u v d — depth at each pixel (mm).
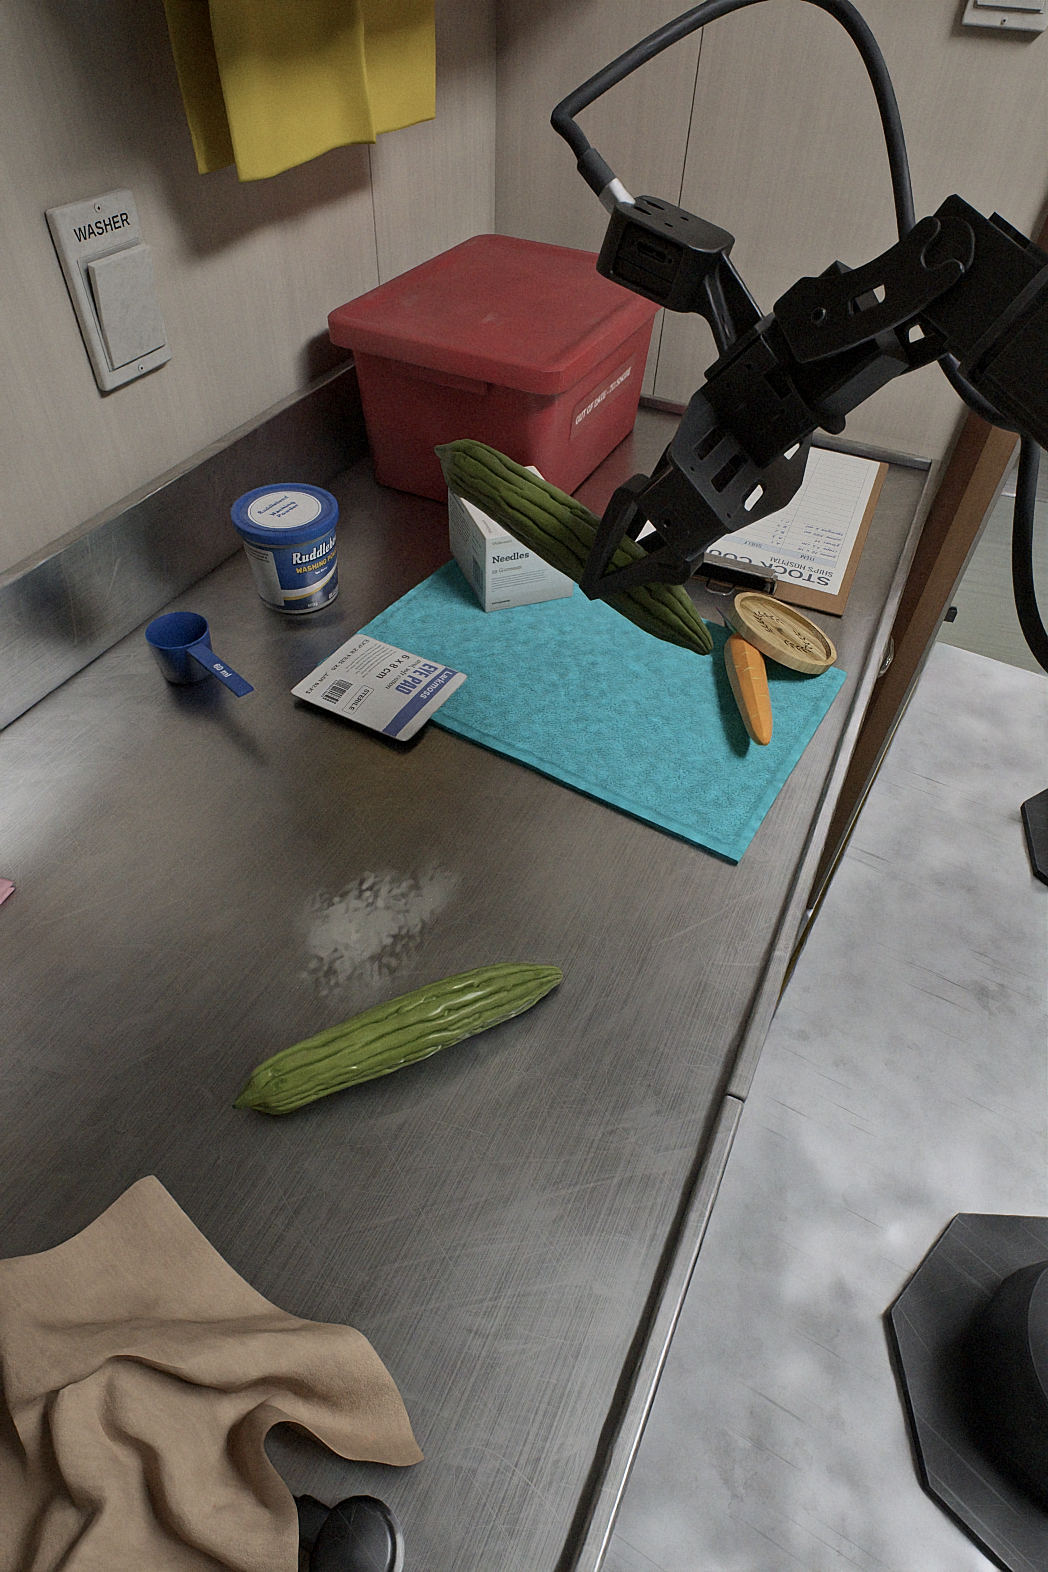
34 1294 392
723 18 917
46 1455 362
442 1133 481
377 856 610
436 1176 465
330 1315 419
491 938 568
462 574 843
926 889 781
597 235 1104
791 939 561
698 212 1041
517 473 491
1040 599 2045
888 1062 666
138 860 601
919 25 858
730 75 945
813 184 976
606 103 1009
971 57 857
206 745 679
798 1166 611
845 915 758
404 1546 361
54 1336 365
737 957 565
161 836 616
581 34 977
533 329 845
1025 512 350
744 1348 535
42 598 676
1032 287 290
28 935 557
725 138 983
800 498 969
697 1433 505
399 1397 393
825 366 373
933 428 1084
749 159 986
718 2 379
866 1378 526
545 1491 377
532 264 978
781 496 411
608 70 373
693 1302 551
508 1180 465
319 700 707
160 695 716
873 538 924
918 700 958
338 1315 420
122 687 721
